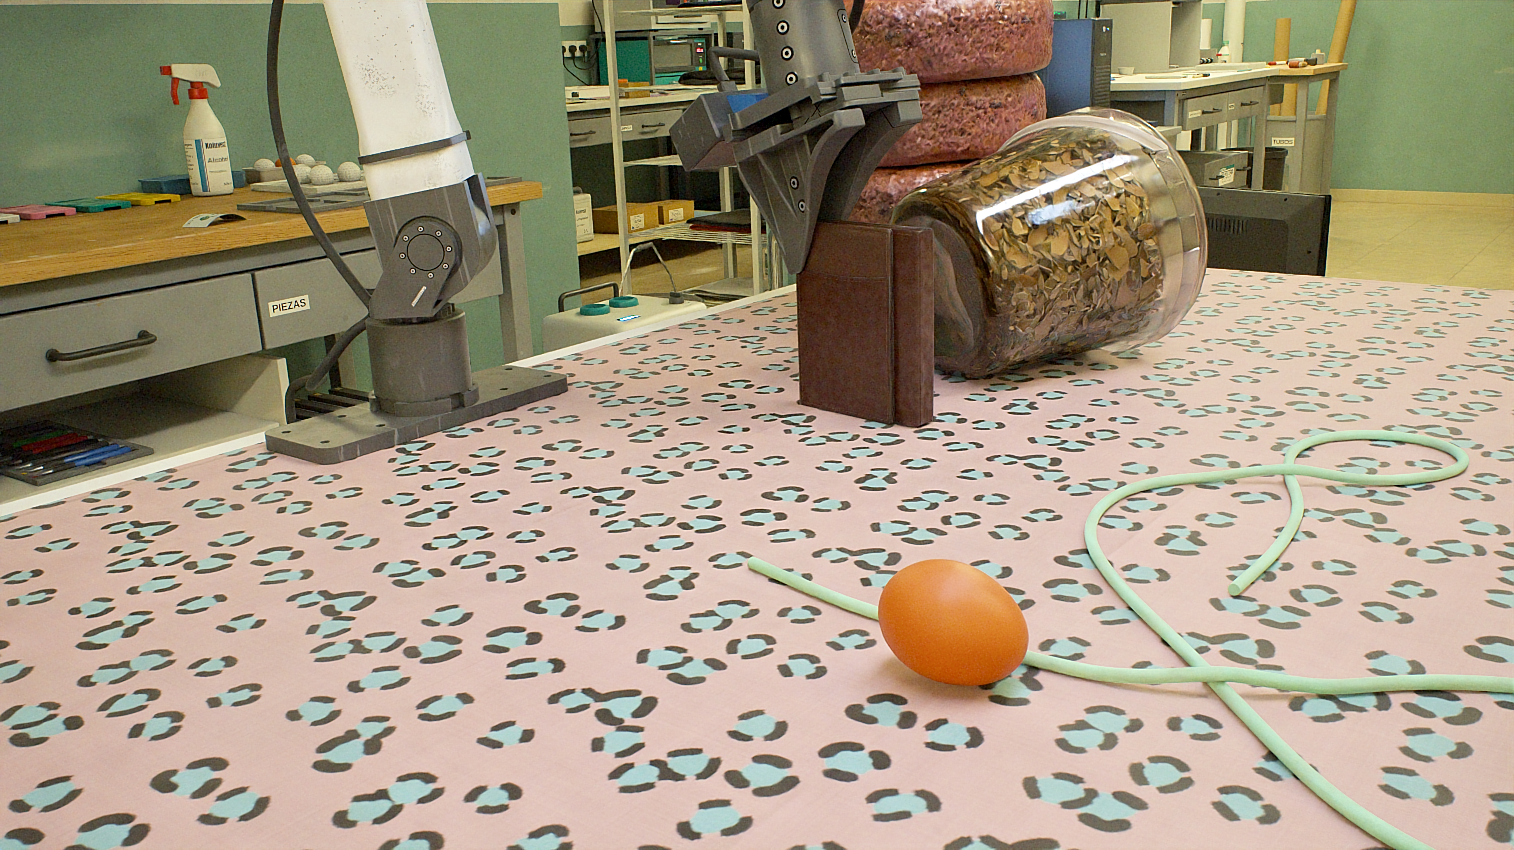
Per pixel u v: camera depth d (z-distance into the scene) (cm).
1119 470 70.8
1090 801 40.7
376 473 75.3
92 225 201.7
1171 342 98.6
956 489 68.9
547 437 81.0
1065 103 494.5
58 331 175.7
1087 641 51.3
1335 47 778.5
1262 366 90.8
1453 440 73.5
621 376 95.1
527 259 329.7
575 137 605.1
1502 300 108.3
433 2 295.7
